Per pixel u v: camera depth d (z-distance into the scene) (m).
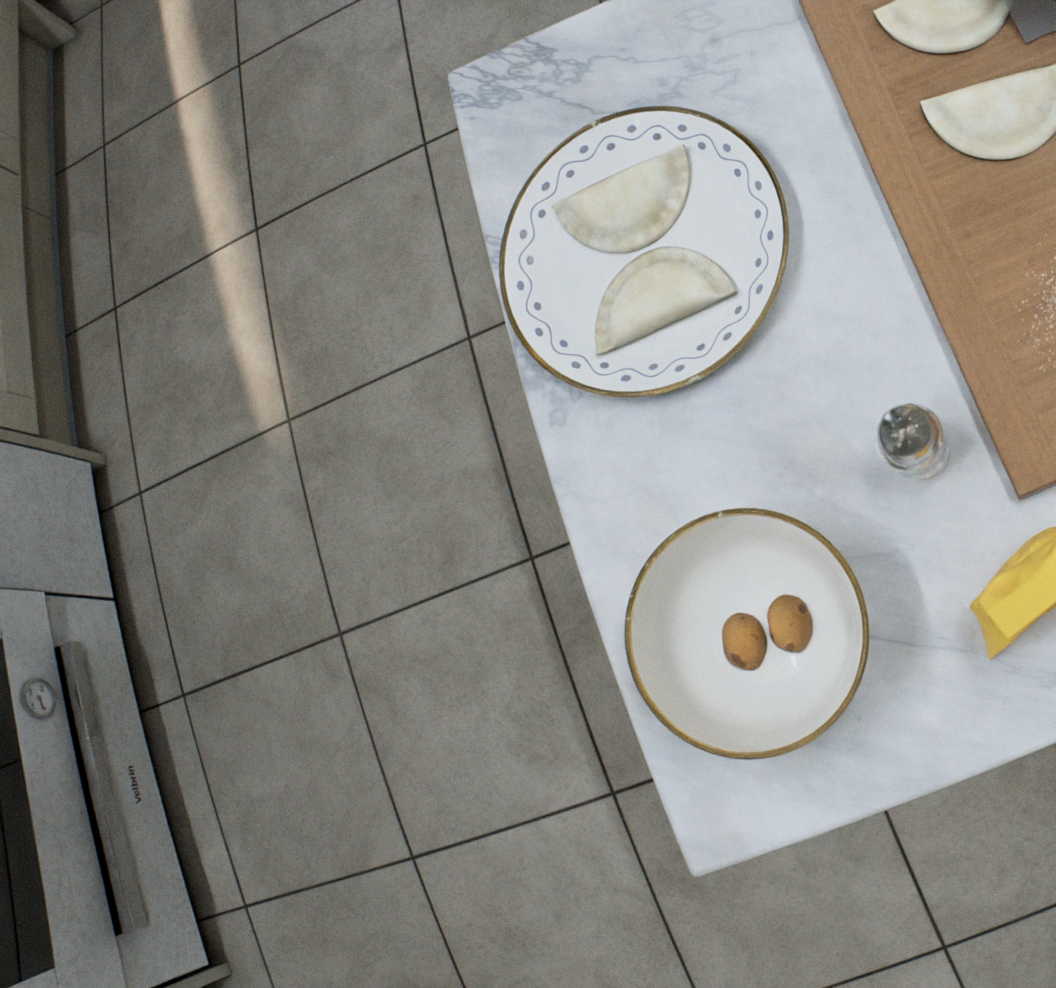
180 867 1.319
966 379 0.698
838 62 0.754
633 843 1.351
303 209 1.585
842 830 1.355
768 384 0.717
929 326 0.725
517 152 0.762
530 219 0.734
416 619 1.424
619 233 0.729
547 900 1.327
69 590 1.284
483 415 1.498
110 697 1.284
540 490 1.471
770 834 0.645
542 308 0.721
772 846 0.643
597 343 0.711
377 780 1.365
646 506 0.697
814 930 1.321
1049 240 0.720
